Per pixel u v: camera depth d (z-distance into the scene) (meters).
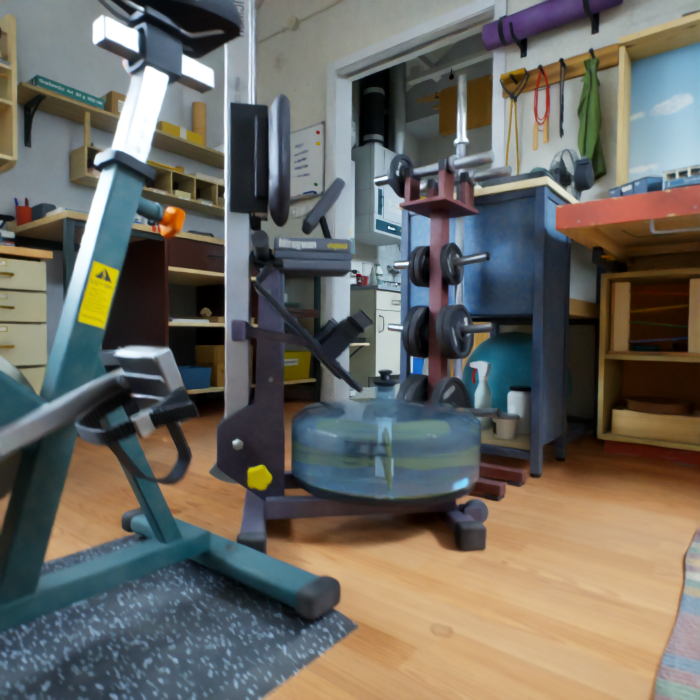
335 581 0.746
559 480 1.501
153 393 0.594
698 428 1.702
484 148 4.839
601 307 1.844
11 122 2.141
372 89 4.018
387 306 4.116
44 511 0.649
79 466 1.608
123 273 2.535
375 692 0.606
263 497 1.099
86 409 0.608
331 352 0.959
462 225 1.598
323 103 3.146
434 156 5.171
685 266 1.980
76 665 0.635
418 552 0.996
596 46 2.183
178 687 0.597
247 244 1.093
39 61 2.442
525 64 2.372
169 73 0.771
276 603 0.785
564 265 1.694
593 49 2.191
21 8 2.376
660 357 1.736
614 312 1.872
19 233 2.290
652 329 2.053
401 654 0.678
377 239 4.308
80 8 2.584
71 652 0.660
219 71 3.266
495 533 1.095
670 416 1.751
